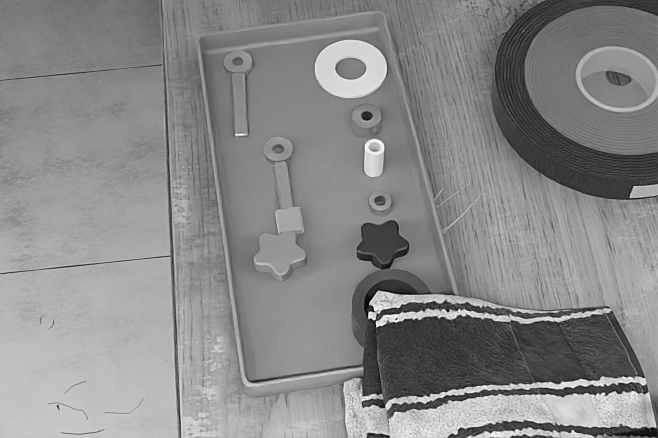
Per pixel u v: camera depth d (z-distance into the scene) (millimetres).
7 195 1807
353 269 750
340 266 751
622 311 733
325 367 711
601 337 699
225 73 843
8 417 1600
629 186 765
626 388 673
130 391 1619
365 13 849
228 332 729
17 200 1801
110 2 2032
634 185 764
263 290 742
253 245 761
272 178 791
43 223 1777
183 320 734
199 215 778
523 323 705
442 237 740
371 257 730
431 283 743
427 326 677
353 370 690
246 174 793
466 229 769
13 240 1761
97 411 1603
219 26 873
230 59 843
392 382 655
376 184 787
